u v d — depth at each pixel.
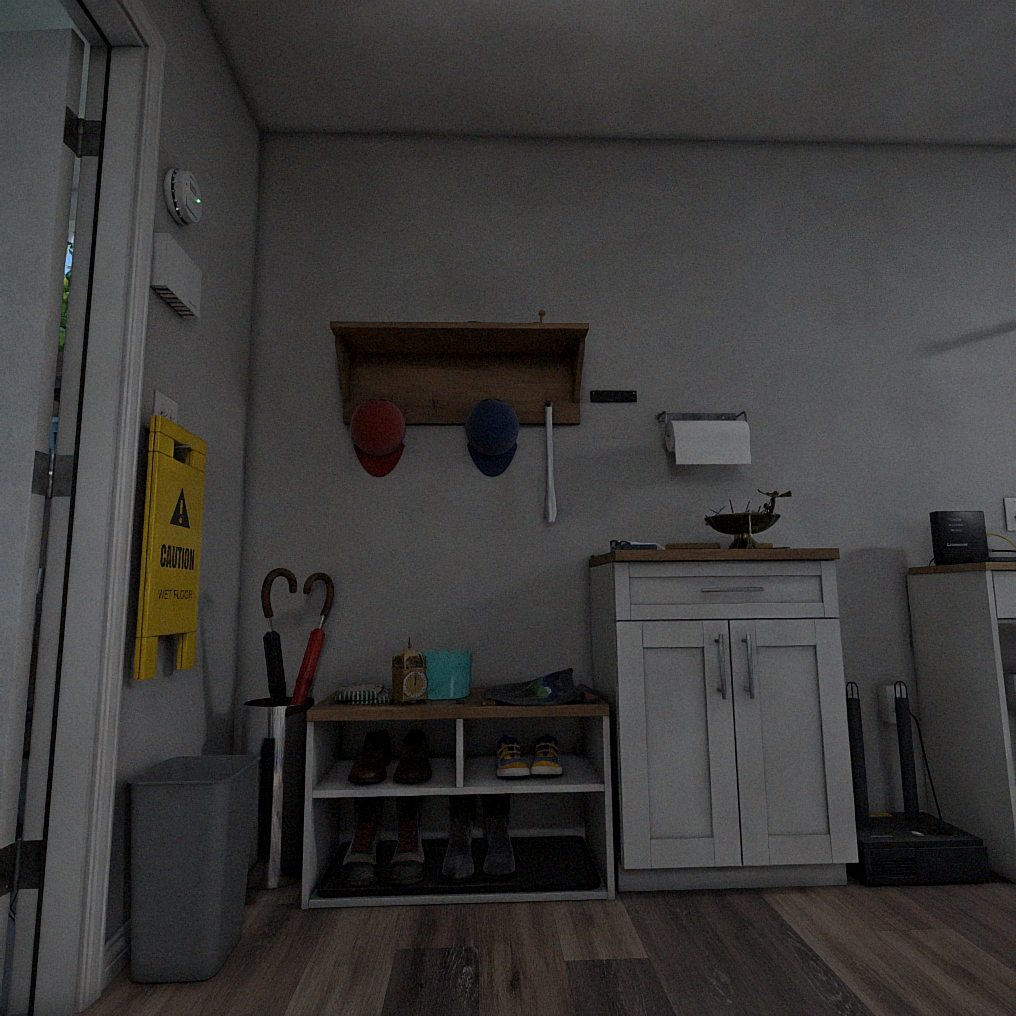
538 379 2.283
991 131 2.431
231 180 2.100
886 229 2.437
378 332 2.082
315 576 2.102
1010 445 2.339
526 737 2.123
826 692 1.794
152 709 1.577
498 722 2.126
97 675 1.351
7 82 1.486
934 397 2.353
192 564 1.669
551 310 2.339
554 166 2.417
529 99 2.250
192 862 1.387
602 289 2.358
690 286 2.374
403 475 2.235
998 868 1.850
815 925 1.575
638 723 1.762
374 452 2.174
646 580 1.824
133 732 1.490
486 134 2.417
